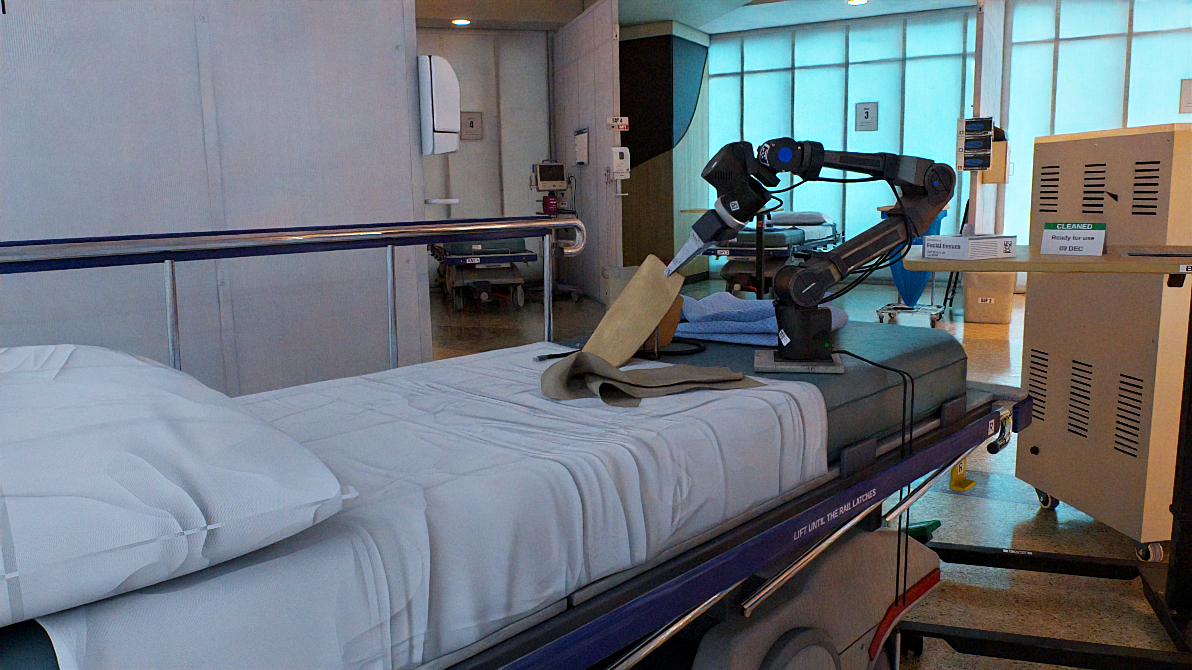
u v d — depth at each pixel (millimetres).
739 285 7717
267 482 650
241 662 658
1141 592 2170
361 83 2286
